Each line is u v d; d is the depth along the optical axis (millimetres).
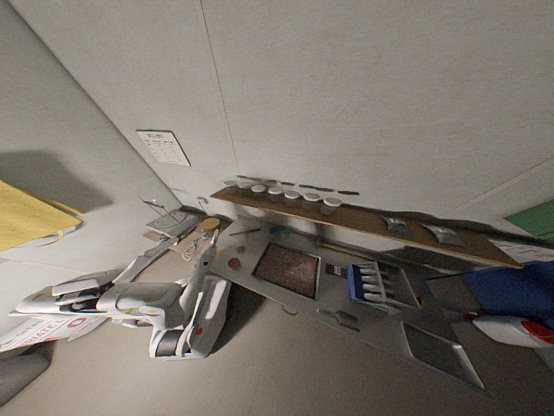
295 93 456
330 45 354
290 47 382
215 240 918
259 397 830
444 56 308
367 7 297
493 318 1062
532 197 438
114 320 582
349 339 1058
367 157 526
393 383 878
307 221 1002
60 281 992
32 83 672
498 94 320
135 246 1384
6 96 630
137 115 808
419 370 926
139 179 1215
